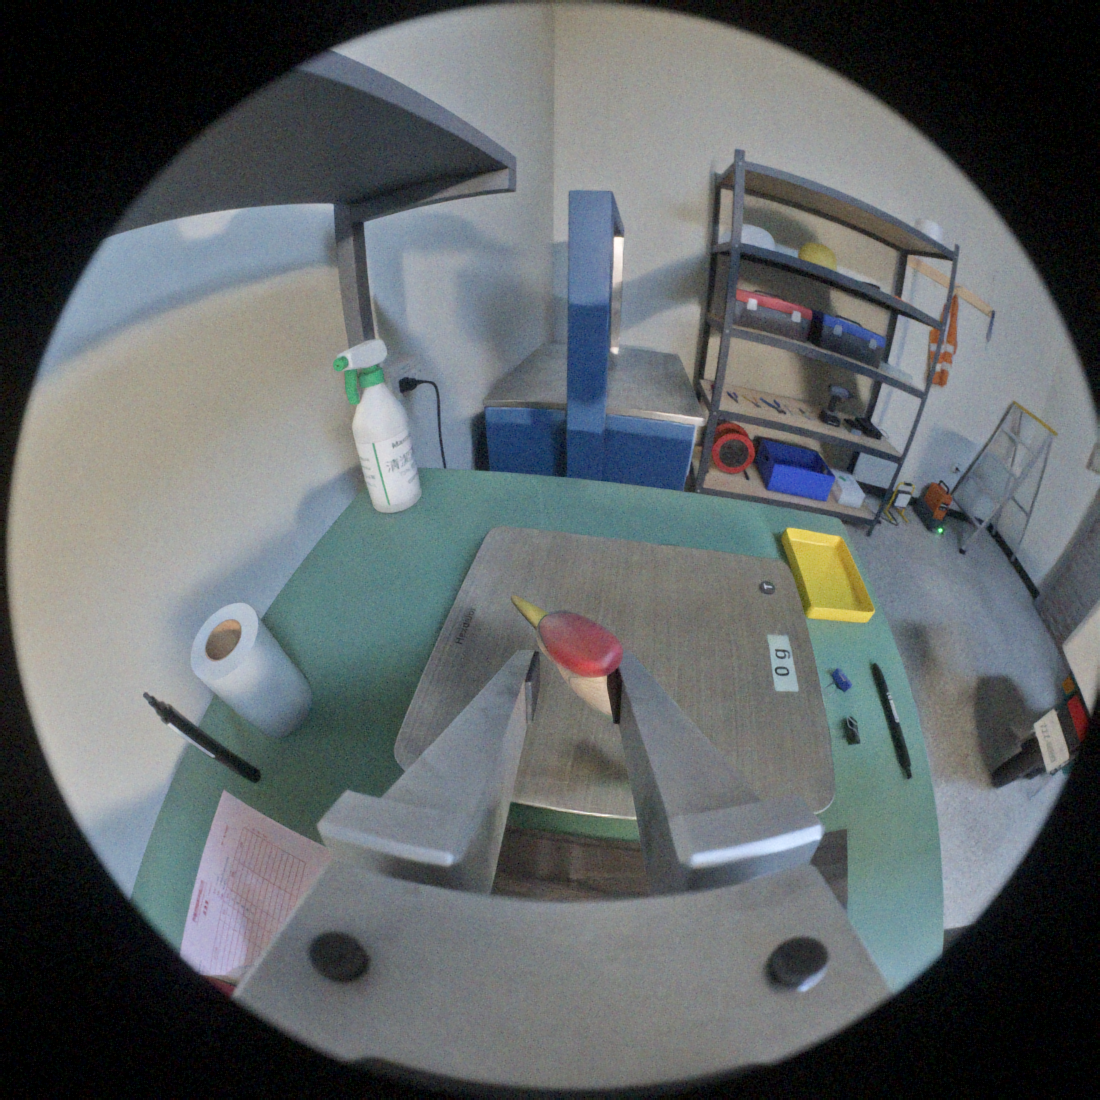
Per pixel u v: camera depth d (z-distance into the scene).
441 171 0.245
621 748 0.253
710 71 0.690
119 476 0.183
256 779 0.222
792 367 1.831
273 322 0.341
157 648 0.241
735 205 0.968
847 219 1.037
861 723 0.270
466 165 0.238
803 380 1.861
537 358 1.270
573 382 0.838
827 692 0.301
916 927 0.101
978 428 1.537
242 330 0.296
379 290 0.537
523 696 0.117
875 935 0.114
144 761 0.192
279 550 0.452
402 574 0.421
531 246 1.305
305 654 0.333
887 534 1.857
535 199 1.194
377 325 0.568
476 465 1.115
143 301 0.147
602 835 0.227
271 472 0.415
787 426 1.578
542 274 1.559
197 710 0.290
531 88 0.730
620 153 1.202
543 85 0.809
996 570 1.586
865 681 0.303
